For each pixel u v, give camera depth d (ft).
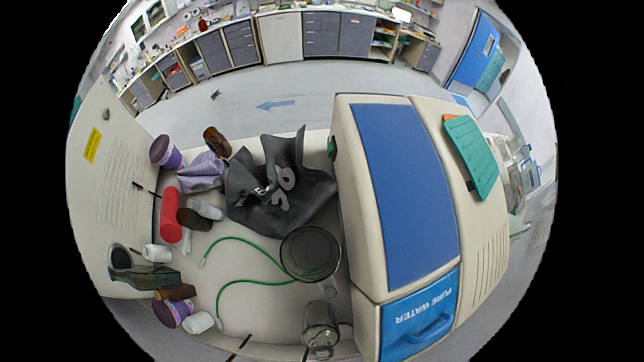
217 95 5.740
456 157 0.590
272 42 5.532
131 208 0.618
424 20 4.794
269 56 6.207
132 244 0.519
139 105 5.943
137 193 0.722
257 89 5.929
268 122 5.129
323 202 0.885
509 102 1.969
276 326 0.695
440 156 0.604
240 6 4.159
